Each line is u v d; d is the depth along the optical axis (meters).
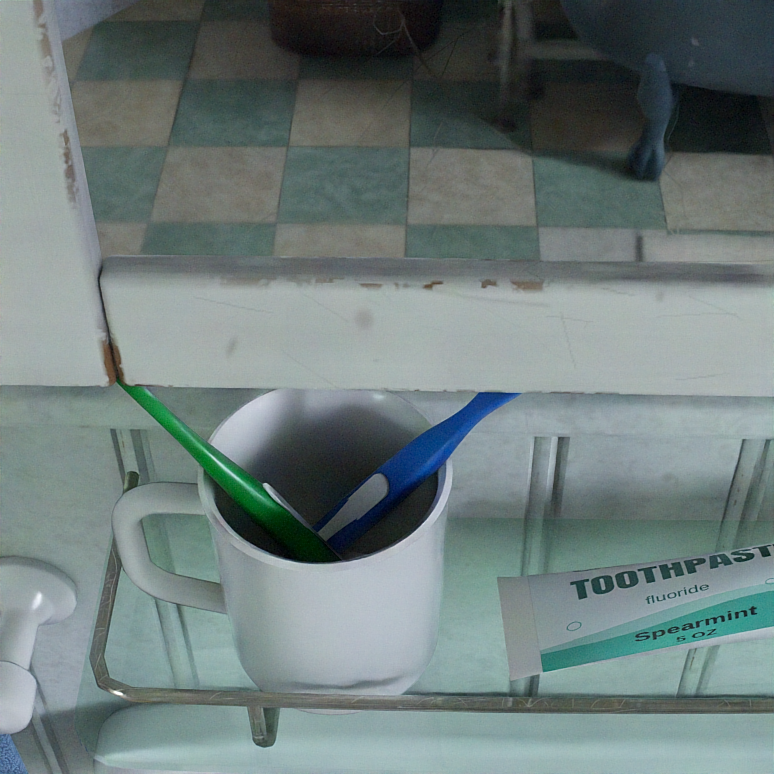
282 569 0.438
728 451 0.553
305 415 0.500
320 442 0.511
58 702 0.707
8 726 0.585
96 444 0.563
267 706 0.481
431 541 0.458
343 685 0.488
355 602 0.452
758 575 0.509
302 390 0.492
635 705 0.476
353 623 0.461
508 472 0.566
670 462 0.558
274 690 0.502
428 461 0.459
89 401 0.519
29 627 0.613
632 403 0.513
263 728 0.494
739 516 0.582
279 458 0.509
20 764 0.667
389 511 0.482
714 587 0.510
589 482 0.569
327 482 0.526
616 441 0.551
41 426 0.549
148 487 0.476
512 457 0.559
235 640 0.506
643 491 0.572
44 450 0.567
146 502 0.475
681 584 0.515
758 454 0.555
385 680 0.494
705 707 0.475
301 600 0.450
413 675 0.507
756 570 0.510
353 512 0.484
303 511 0.534
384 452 0.507
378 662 0.483
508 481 0.570
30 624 0.614
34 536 0.608
